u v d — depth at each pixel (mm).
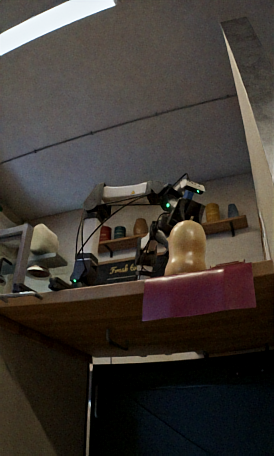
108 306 909
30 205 3735
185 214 1146
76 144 2960
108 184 3428
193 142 2931
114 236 3223
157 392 1316
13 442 925
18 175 3303
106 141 2933
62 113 2662
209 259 2911
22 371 1071
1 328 1029
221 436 1135
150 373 1362
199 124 2756
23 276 1199
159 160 3131
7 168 3212
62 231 3690
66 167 3214
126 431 1265
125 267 3154
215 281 750
